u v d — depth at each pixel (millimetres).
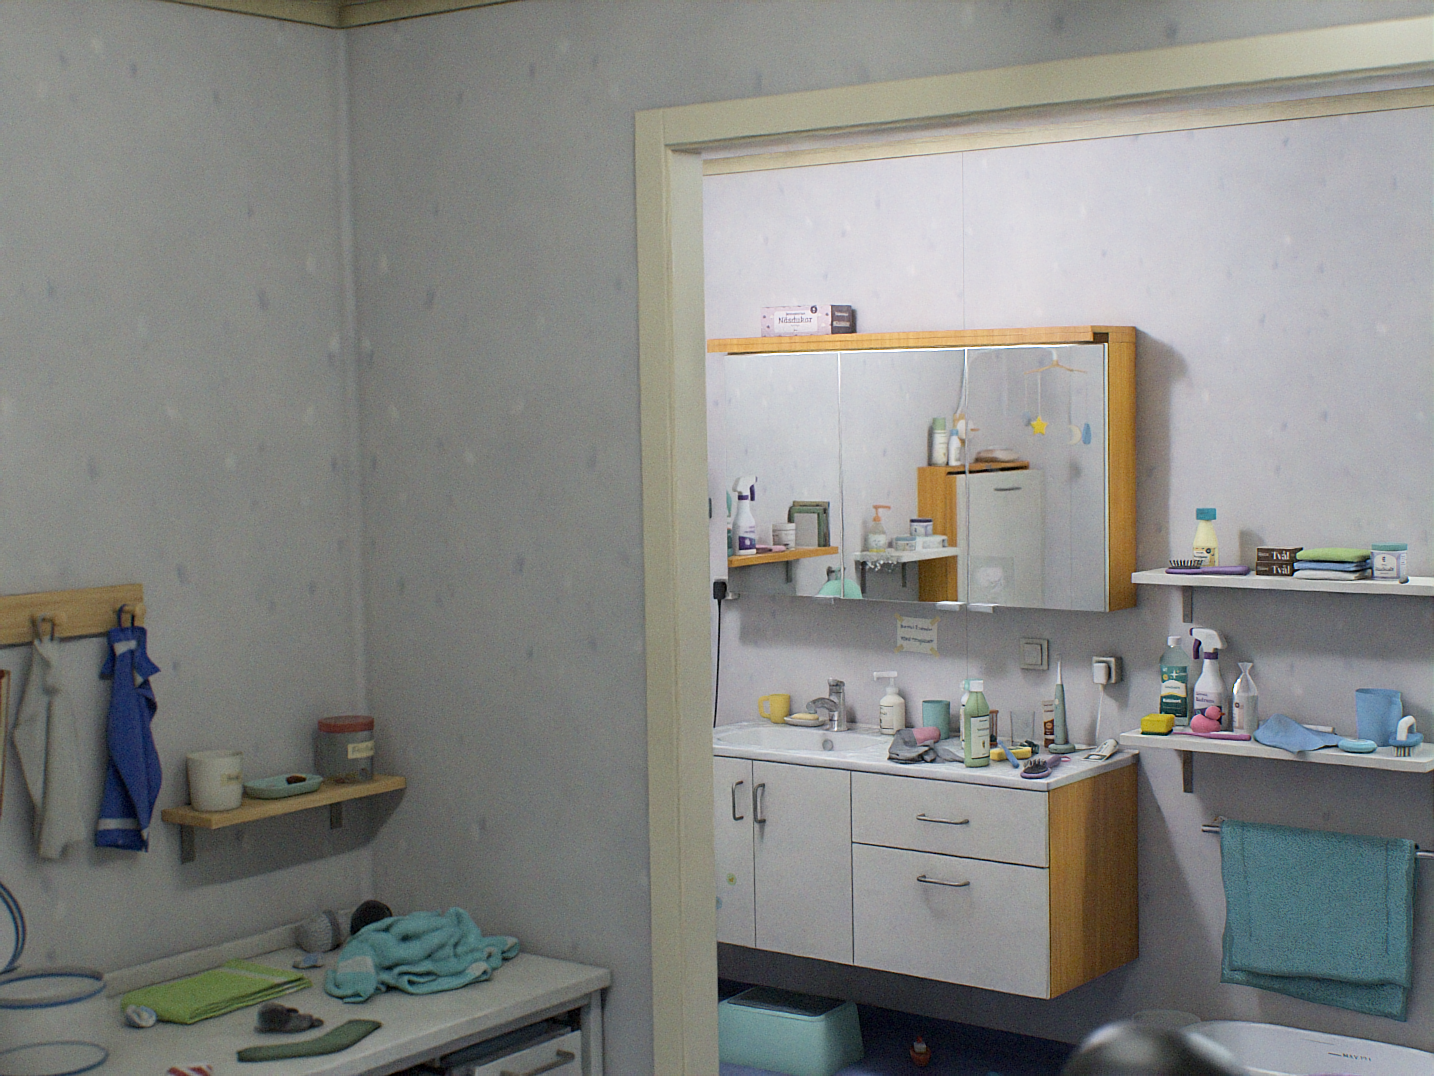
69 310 3352
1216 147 5481
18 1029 3009
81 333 3370
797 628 6363
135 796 3384
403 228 3712
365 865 3868
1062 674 5845
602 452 3478
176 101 3500
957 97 3029
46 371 3323
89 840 3410
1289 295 5392
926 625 6092
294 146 3695
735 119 3261
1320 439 5368
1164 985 5726
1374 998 5311
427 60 3651
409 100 3683
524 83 3525
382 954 3421
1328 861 5316
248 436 3635
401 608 3778
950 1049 6062
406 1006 3335
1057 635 5846
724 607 6520
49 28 3311
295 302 3707
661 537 3401
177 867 3546
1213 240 5502
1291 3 2744
